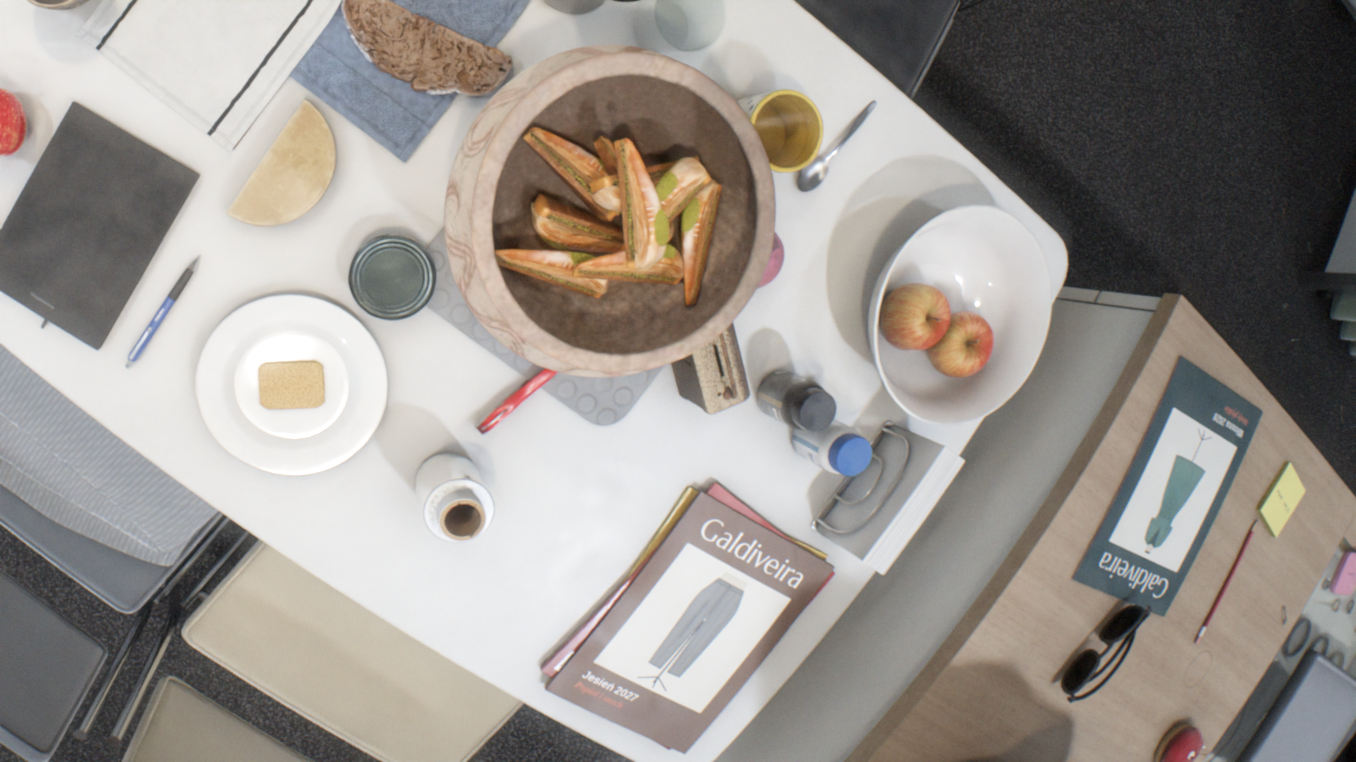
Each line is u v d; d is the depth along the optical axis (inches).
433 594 41.54
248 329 42.43
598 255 39.00
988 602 35.71
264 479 42.21
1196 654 34.42
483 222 34.16
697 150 38.54
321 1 44.58
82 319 42.54
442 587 41.59
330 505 42.08
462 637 41.26
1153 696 34.18
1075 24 74.63
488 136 35.69
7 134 41.45
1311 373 70.25
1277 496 35.15
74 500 51.53
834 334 43.11
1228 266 71.86
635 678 40.24
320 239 43.58
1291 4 75.16
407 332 43.10
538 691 40.87
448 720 50.73
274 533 41.89
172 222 43.56
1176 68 74.22
